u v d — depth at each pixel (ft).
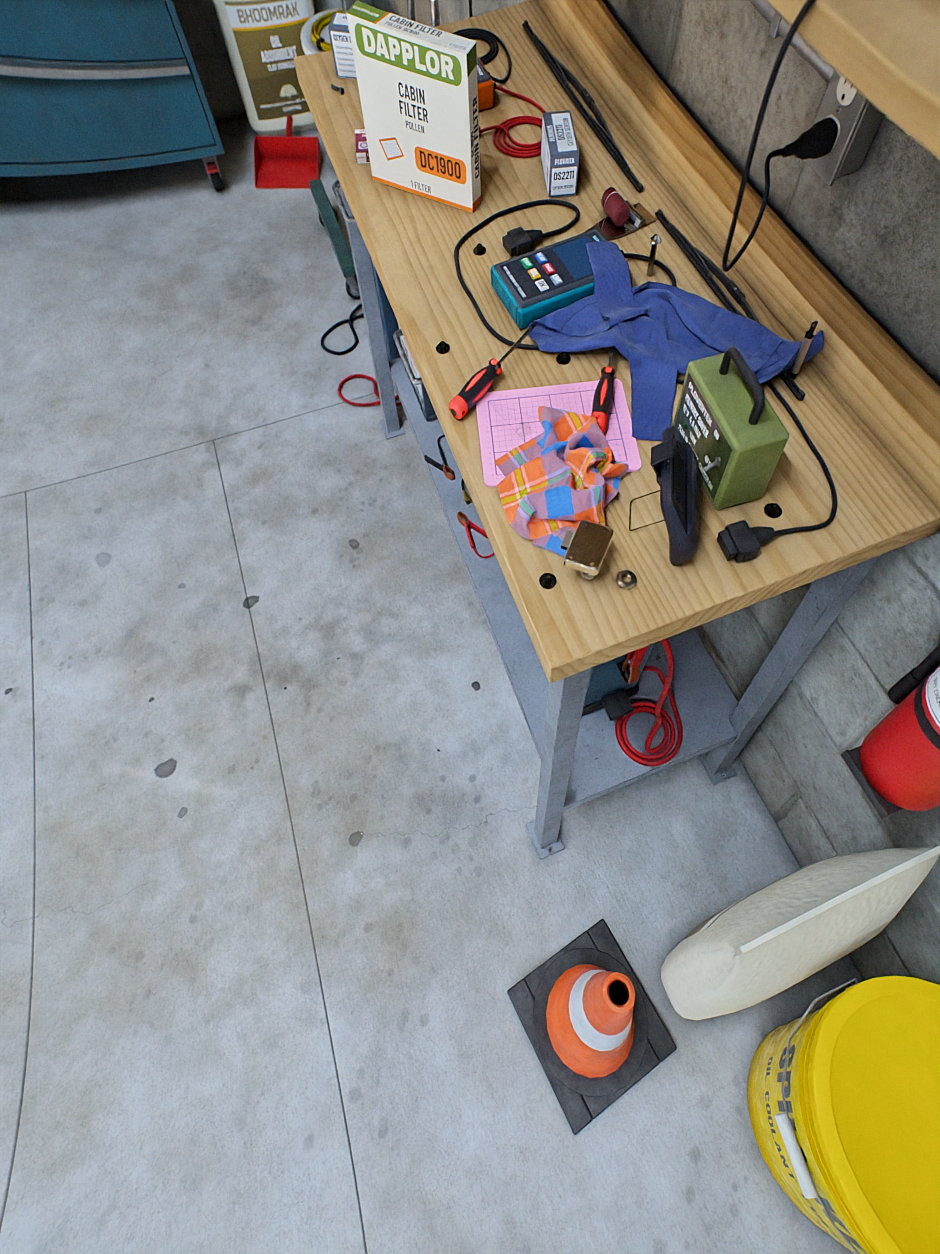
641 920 5.108
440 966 4.995
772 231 3.553
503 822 5.470
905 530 3.018
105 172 9.902
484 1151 4.489
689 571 2.947
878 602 3.662
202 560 6.785
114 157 8.962
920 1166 3.306
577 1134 4.518
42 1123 4.680
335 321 8.449
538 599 2.901
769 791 5.350
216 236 9.284
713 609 2.894
